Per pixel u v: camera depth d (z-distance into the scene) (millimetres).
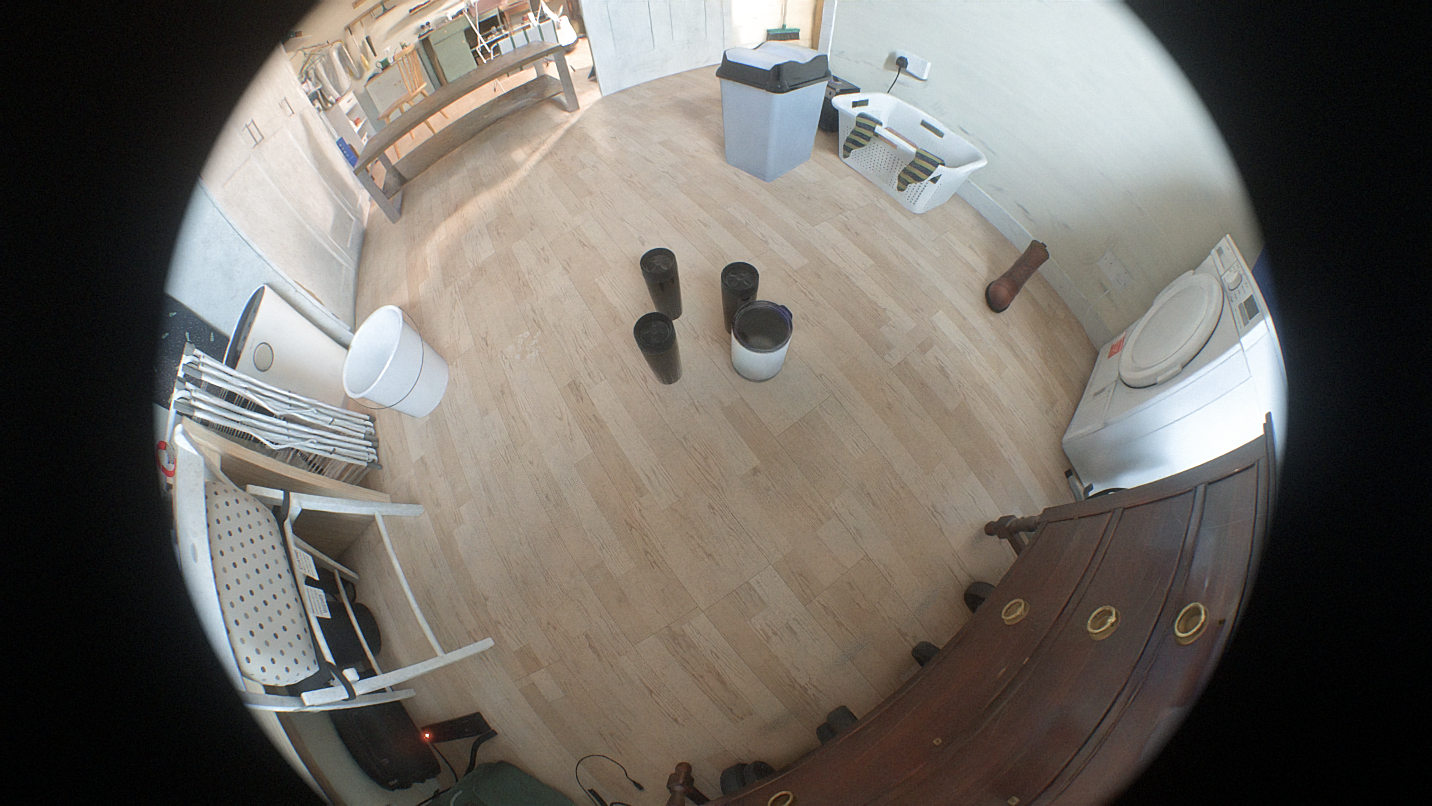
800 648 654
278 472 353
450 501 770
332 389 783
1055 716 147
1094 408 683
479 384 889
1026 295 983
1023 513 727
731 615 687
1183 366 319
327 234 827
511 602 686
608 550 739
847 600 689
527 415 854
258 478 297
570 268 1020
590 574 719
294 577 262
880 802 202
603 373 890
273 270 468
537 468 805
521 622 669
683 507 773
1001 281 918
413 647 605
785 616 683
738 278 749
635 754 548
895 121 1114
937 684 366
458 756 473
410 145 1694
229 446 206
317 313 741
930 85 901
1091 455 661
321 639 237
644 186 1153
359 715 326
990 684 282
